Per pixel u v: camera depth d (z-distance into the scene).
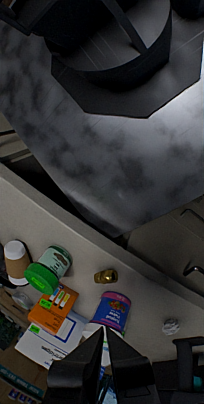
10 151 0.387
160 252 0.359
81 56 0.119
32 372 1.255
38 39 0.184
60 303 0.328
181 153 0.202
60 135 0.254
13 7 0.064
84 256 0.286
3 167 0.297
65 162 0.274
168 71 0.153
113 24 0.096
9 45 0.200
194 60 0.135
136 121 0.205
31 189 0.290
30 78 0.222
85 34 0.103
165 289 0.256
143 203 0.257
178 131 0.190
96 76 0.142
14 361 1.266
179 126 0.187
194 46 0.127
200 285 0.332
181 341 0.322
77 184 0.286
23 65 0.213
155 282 0.258
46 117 0.247
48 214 0.270
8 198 0.295
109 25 0.097
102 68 0.119
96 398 0.070
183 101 0.170
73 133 0.245
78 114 0.227
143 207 0.260
